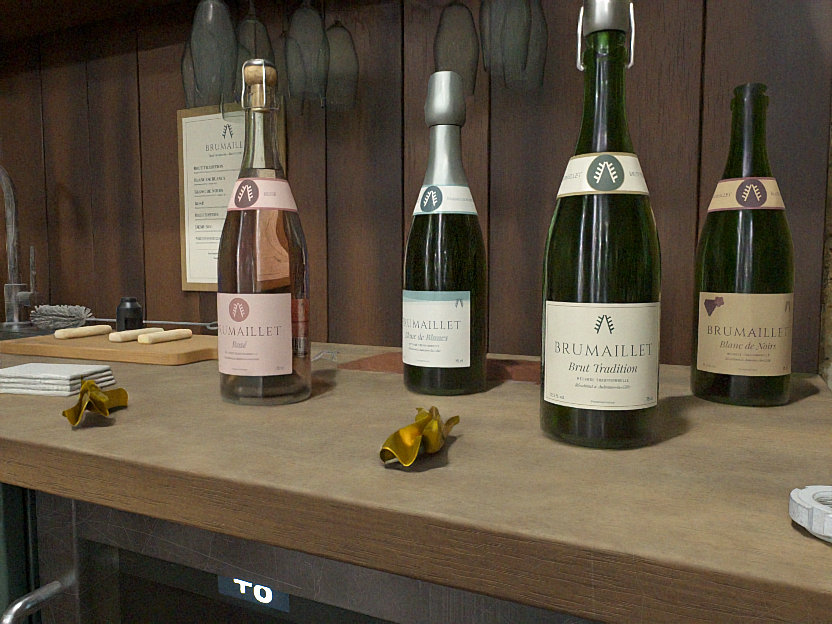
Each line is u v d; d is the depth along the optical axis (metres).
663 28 0.831
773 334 0.592
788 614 0.276
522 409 0.593
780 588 0.277
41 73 1.351
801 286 0.784
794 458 0.445
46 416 0.567
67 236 1.351
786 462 0.436
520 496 0.373
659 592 0.299
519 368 0.803
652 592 0.300
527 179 0.921
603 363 0.457
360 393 0.665
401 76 0.995
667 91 0.835
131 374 0.778
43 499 0.545
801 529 0.327
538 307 0.927
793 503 0.324
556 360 0.476
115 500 0.455
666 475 0.409
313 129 1.071
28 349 0.931
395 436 0.431
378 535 0.363
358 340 1.061
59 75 1.327
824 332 0.796
